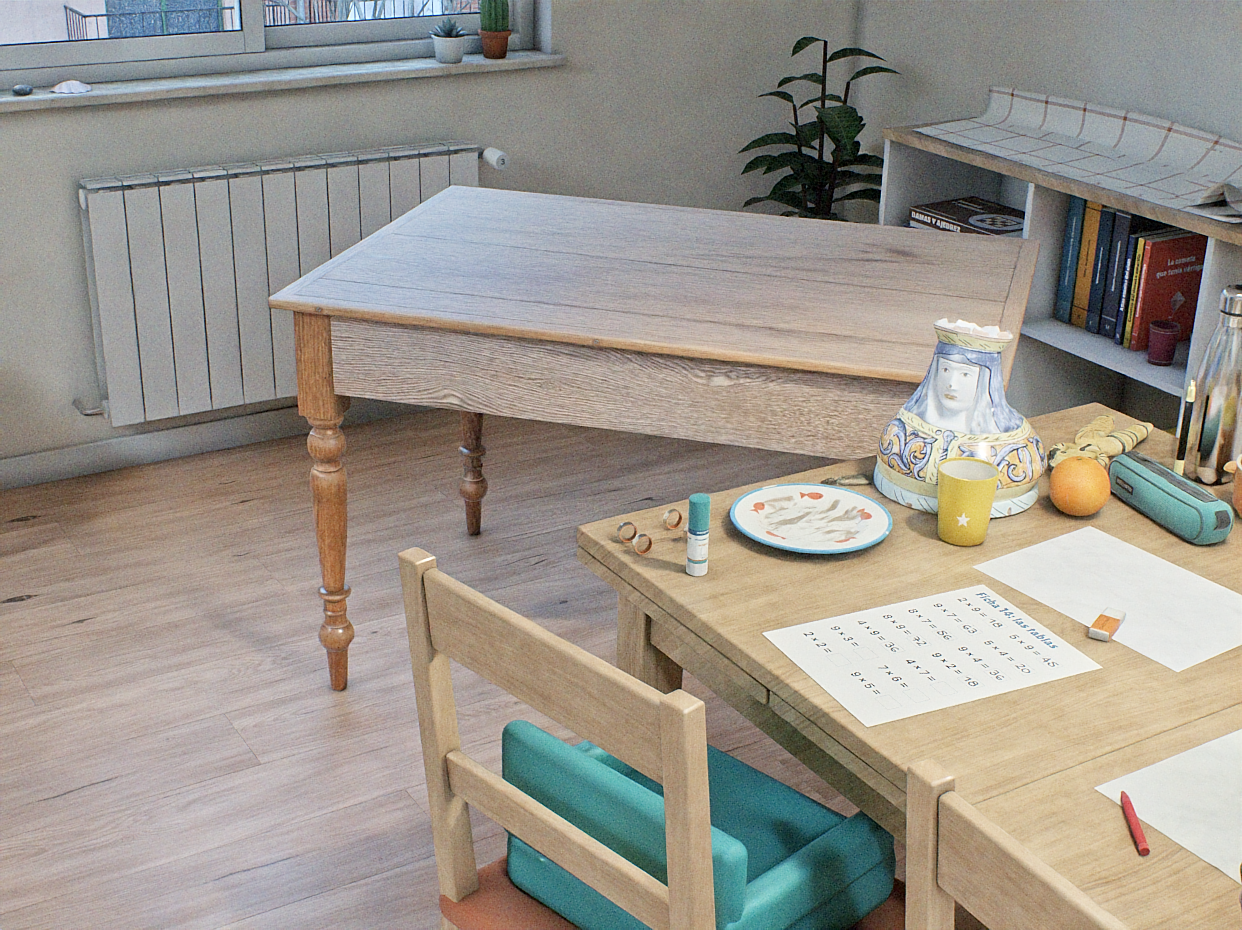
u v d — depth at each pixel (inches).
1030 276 120.50
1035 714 67.73
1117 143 154.33
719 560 79.79
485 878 74.76
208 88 152.58
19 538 147.37
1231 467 86.14
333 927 100.44
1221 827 60.88
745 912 64.84
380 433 171.22
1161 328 143.31
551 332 107.20
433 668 68.05
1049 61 166.90
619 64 175.70
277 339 161.10
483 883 74.43
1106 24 159.94
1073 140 157.23
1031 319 155.17
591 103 175.57
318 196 158.23
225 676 126.70
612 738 60.18
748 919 64.90
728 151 186.84
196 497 156.01
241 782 114.02
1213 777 63.82
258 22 157.97
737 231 129.63
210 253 154.63
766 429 106.91
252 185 154.48
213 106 154.79
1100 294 150.69
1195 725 67.25
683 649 80.19
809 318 110.45
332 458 117.28
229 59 157.67
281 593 139.05
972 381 84.32
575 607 137.95
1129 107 159.47
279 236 157.57
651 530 82.65
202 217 153.05
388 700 124.06
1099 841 59.97
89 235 151.20
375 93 162.63
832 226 131.57
